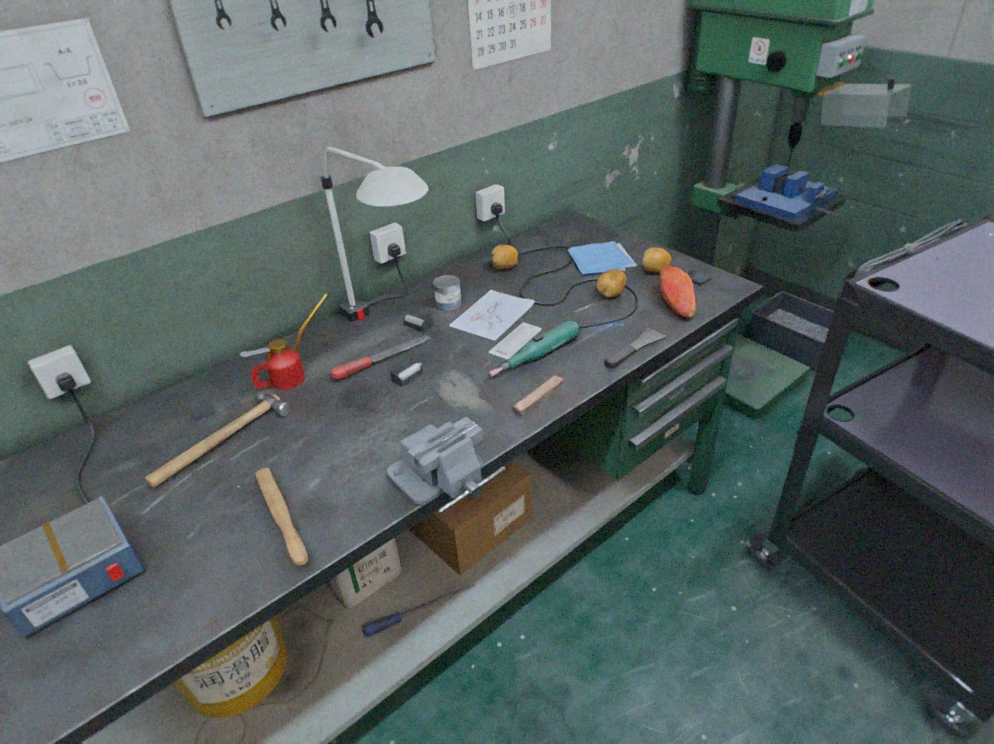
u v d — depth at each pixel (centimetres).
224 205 160.1
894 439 168.9
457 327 184.6
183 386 169.2
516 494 201.5
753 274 351.3
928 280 154.7
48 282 142.8
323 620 188.9
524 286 200.6
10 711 105.1
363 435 151.9
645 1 221.6
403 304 195.5
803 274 329.6
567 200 238.7
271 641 167.9
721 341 201.1
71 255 143.5
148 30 135.1
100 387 159.5
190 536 131.1
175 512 136.2
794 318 319.8
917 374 188.6
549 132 218.8
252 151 158.9
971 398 179.8
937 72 252.2
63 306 146.7
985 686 160.8
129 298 155.1
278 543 128.8
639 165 256.8
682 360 182.0
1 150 127.8
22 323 142.9
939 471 159.9
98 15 128.8
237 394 165.7
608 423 189.1
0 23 120.1
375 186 140.8
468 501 194.7
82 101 132.8
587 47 213.7
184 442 152.7
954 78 249.0
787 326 314.8
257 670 164.8
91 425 155.3
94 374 157.3
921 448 166.0
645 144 253.7
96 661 111.2
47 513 137.5
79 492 141.0
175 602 119.5
